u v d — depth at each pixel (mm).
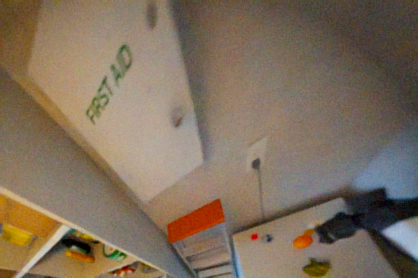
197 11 265
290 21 280
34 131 339
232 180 620
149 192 529
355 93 383
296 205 804
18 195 283
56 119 396
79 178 429
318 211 717
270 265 782
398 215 315
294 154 530
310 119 432
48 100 361
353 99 395
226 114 408
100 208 481
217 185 641
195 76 338
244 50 308
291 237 757
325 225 490
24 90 339
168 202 721
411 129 452
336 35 298
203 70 331
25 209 353
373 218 355
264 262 803
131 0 204
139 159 414
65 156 401
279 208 820
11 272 801
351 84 367
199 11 265
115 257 648
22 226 418
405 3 270
